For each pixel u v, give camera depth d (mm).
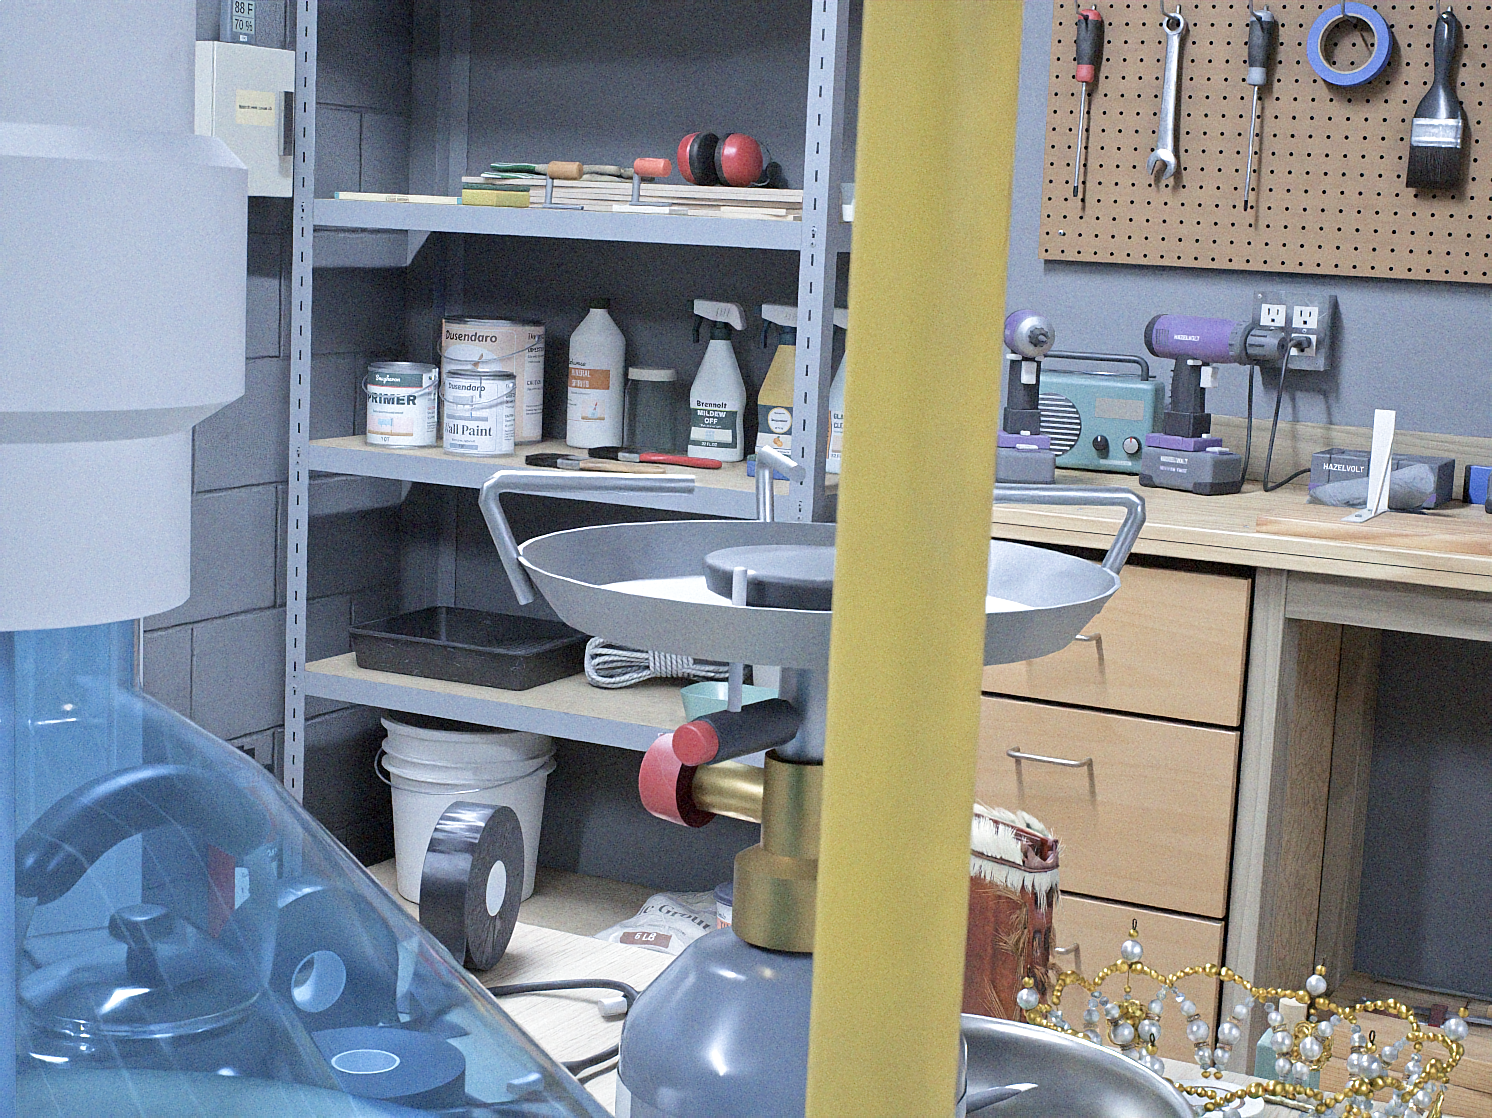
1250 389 3223
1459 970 3337
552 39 3856
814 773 634
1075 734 2925
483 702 3563
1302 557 2747
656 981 656
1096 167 3426
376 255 3959
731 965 636
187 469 405
